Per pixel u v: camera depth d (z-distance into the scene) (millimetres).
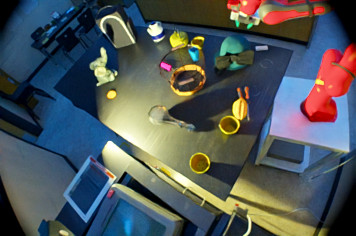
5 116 2329
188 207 741
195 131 1022
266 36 2365
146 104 1247
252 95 1020
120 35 1603
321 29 2146
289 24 1963
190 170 920
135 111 1247
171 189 802
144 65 1471
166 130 1087
